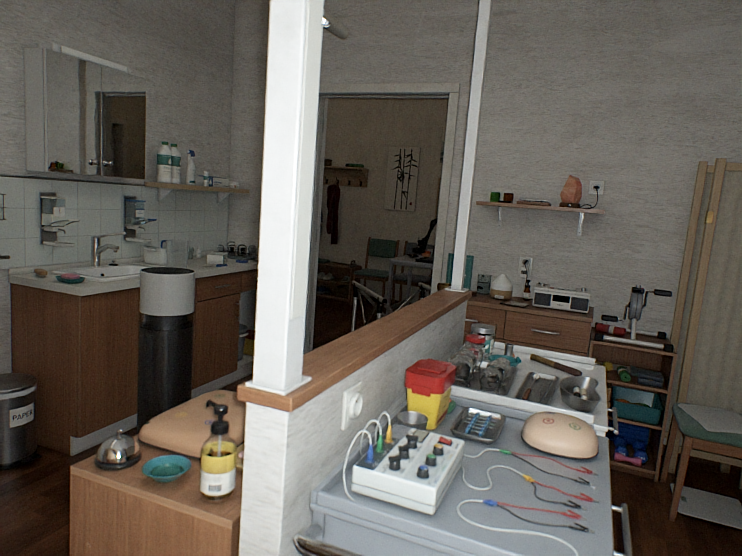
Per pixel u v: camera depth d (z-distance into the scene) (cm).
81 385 263.9
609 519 93.3
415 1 353.7
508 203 324.7
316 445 98.6
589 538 87.4
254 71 404.6
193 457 113.8
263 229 85.3
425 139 680.4
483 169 347.9
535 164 335.6
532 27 328.5
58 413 270.9
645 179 313.7
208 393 138.8
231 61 408.4
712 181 281.5
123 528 104.6
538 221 338.3
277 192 83.6
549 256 338.0
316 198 405.9
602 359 330.6
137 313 290.5
